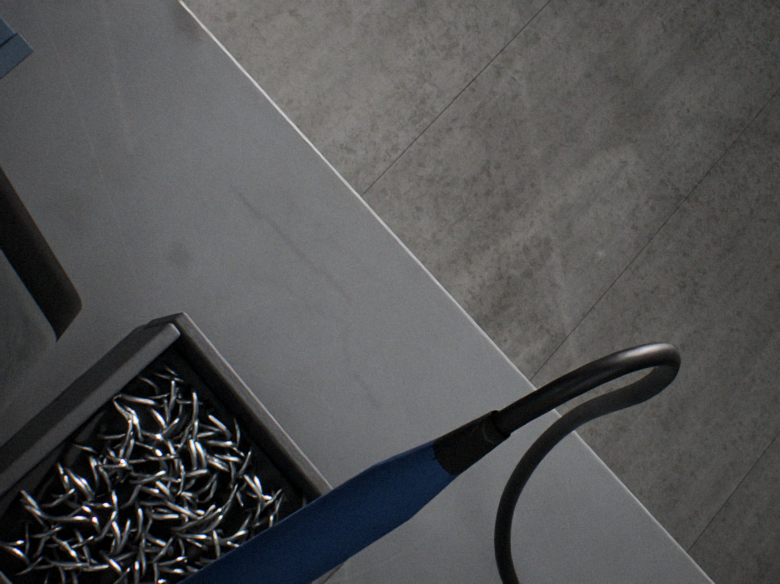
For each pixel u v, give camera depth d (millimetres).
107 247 477
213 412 456
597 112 1478
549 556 524
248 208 495
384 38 1400
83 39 480
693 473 1478
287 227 500
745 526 1495
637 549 537
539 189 1445
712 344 1501
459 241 1408
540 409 327
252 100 500
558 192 1453
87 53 480
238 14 1349
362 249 509
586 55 1479
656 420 1469
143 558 436
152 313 480
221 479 455
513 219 1432
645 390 373
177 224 486
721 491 1488
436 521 509
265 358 493
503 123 1438
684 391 1484
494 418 329
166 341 445
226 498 455
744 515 1496
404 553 504
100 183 478
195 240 488
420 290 516
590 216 1463
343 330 504
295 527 345
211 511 446
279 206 500
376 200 1381
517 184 1437
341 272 505
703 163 1518
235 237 493
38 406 463
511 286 1424
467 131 1423
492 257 1420
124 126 482
